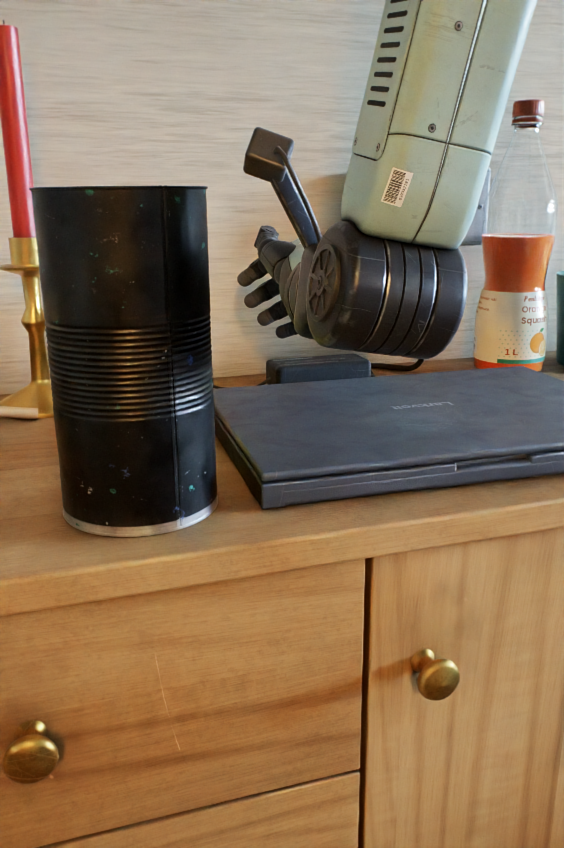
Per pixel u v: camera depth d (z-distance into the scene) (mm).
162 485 443
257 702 483
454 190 392
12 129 647
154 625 446
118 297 406
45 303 431
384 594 490
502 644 532
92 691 445
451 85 369
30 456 588
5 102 641
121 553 427
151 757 470
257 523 464
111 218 395
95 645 438
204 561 431
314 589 472
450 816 564
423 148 379
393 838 553
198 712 472
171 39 738
